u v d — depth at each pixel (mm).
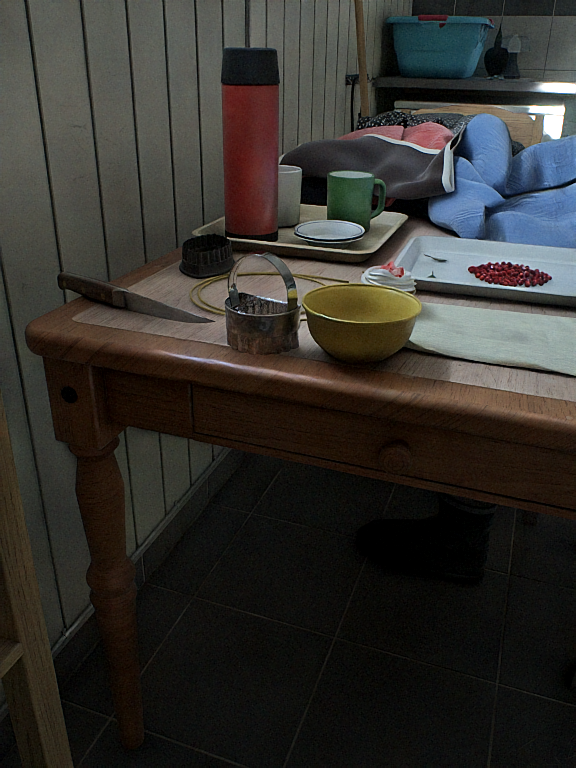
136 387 771
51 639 1138
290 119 1792
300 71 1804
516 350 706
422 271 963
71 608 1181
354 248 1068
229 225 1071
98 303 827
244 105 980
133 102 1117
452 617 1337
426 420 618
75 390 776
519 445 636
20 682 649
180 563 1467
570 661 1242
